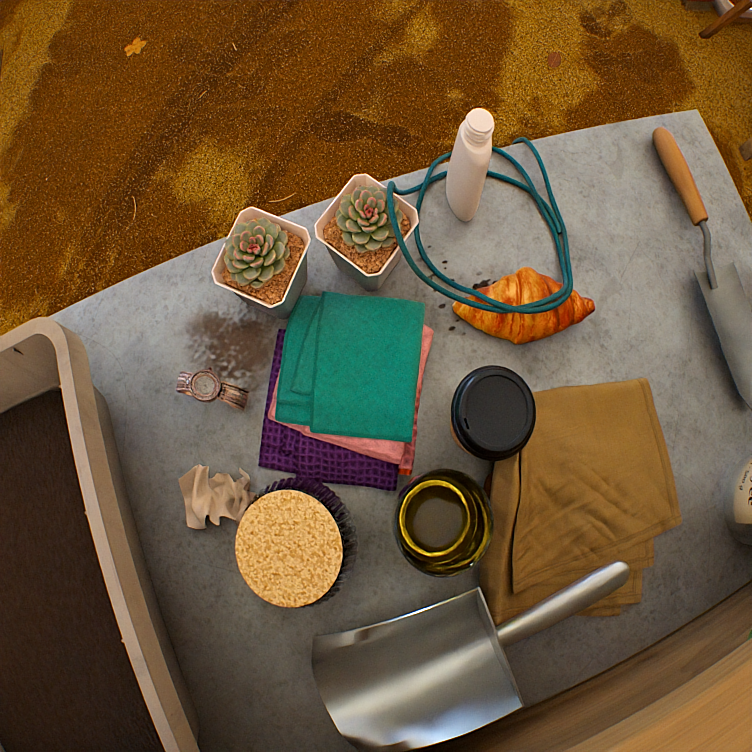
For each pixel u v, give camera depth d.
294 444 0.501
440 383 0.524
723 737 0.179
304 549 0.421
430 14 1.514
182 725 0.371
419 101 1.458
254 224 0.451
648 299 0.540
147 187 1.413
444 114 1.452
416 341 0.492
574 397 0.516
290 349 0.504
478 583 0.496
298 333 0.505
